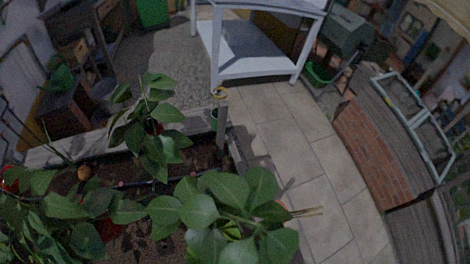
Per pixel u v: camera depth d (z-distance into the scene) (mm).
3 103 393
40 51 743
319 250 891
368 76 1638
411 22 3348
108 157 623
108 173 585
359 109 1196
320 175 1227
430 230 560
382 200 1031
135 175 603
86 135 593
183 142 379
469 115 1168
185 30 2353
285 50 2075
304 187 1155
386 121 966
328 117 1598
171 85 378
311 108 1640
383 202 1020
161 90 380
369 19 1451
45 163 468
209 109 757
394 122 898
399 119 852
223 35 1735
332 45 1356
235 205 221
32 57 652
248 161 1232
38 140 767
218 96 433
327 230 975
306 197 1111
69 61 946
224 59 1526
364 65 1648
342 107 1739
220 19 970
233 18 2872
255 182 255
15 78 492
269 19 2093
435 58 1837
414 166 754
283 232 199
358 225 994
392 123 916
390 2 2375
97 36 1144
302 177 1200
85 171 517
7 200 87
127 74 1629
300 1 1151
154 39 2127
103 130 623
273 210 248
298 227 985
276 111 1547
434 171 589
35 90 743
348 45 1201
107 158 619
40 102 816
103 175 574
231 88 1649
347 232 964
